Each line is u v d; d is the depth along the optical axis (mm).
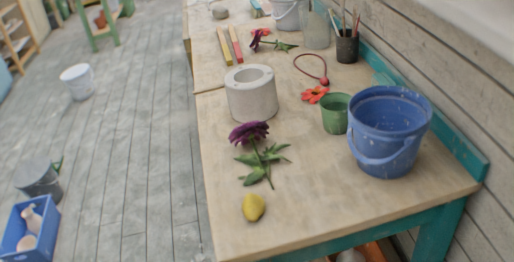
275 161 865
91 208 1920
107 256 1665
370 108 833
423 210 836
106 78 3179
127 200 1957
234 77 966
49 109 2856
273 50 1329
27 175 1793
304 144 905
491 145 718
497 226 753
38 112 2841
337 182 801
